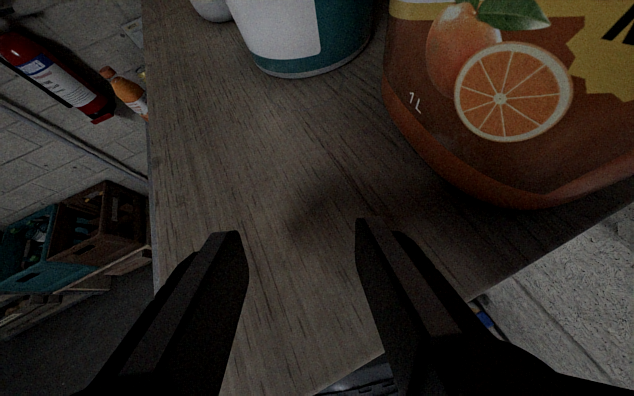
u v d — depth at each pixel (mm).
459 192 83
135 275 1558
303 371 65
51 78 753
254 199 99
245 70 155
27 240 1330
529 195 62
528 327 244
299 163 104
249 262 85
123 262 1486
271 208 95
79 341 1403
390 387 218
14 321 1376
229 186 106
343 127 110
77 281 1284
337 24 111
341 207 89
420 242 77
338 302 72
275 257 84
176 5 253
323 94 126
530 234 72
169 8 252
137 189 1437
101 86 935
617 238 130
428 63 63
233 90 145
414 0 60
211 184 108
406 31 68
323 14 105
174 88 161
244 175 107
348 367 64
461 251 73
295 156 107
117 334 1379
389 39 82
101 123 1044
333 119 114
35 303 1339
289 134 115
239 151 116
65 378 1310
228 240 55
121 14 799
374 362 235
